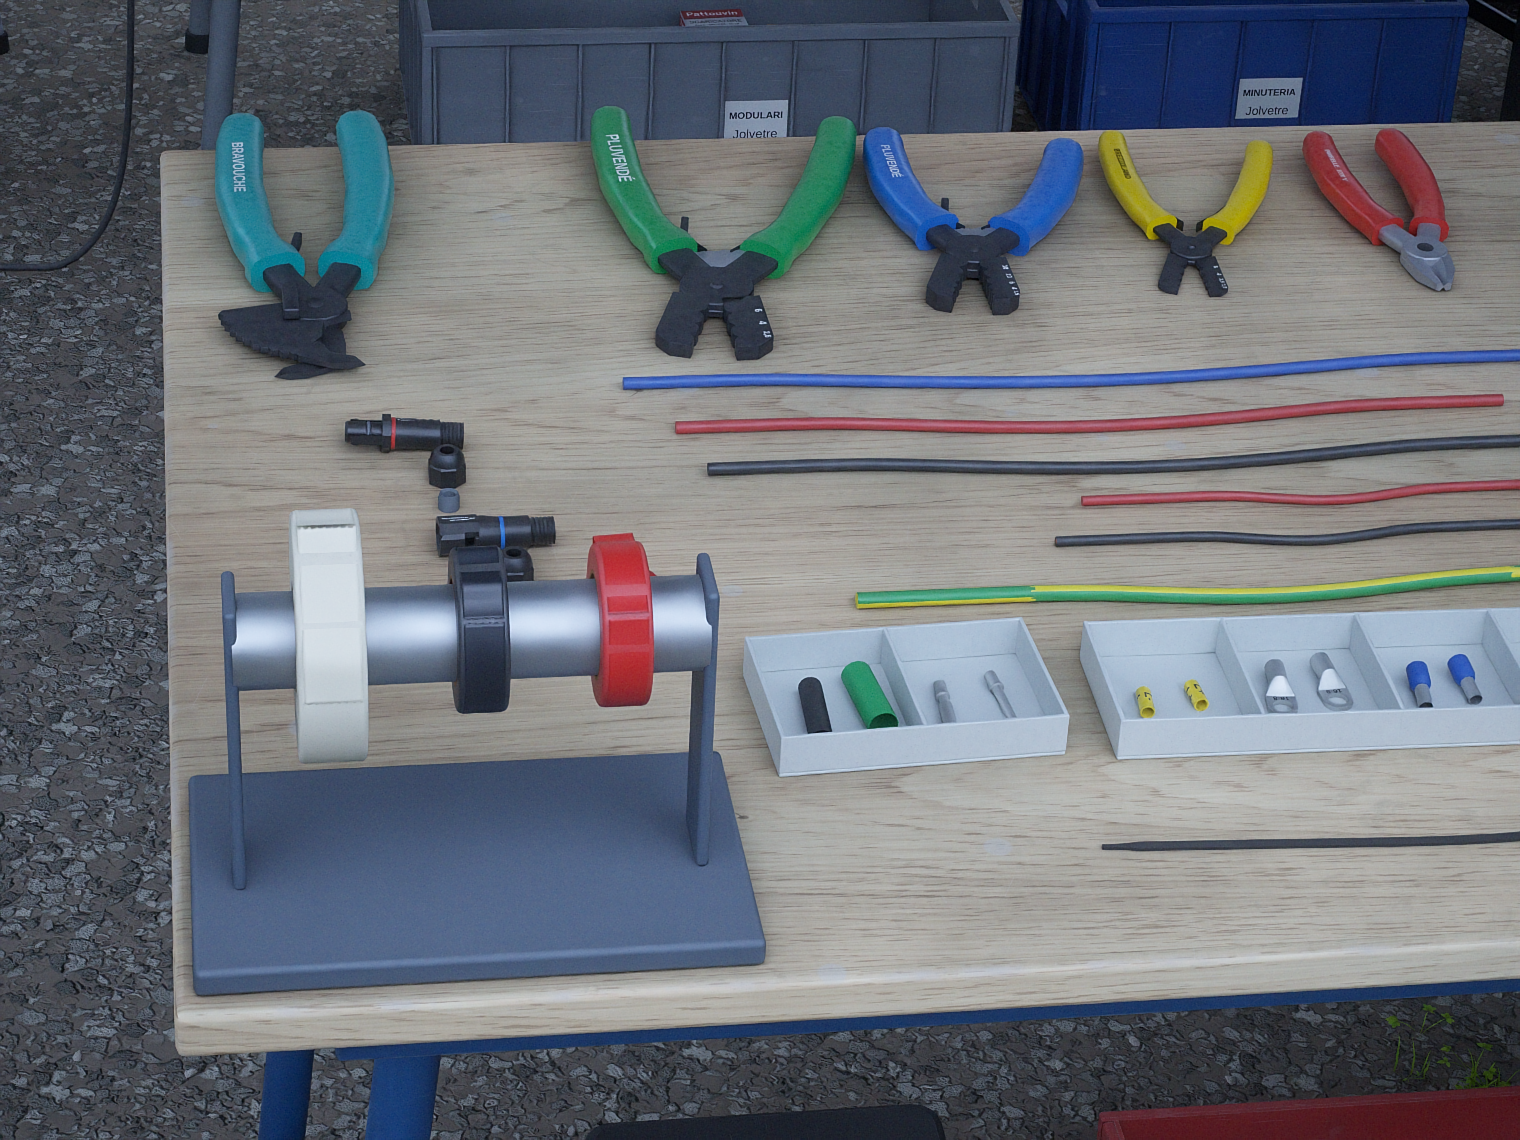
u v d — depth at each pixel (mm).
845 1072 2571
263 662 1327
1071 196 1930
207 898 1378
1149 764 1504
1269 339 1833
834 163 1928
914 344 1811
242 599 1333
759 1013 1375
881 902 1415
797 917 1404
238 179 1876
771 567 1624
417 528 1638
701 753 1381
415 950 1356
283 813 1427
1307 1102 2226
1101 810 1475
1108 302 1860
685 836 1426
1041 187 1922
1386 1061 2609
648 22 4001
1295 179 1996
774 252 1855
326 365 1751
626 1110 2525
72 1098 2509
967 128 3699
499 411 1734
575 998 1359
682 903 1389
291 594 1338
